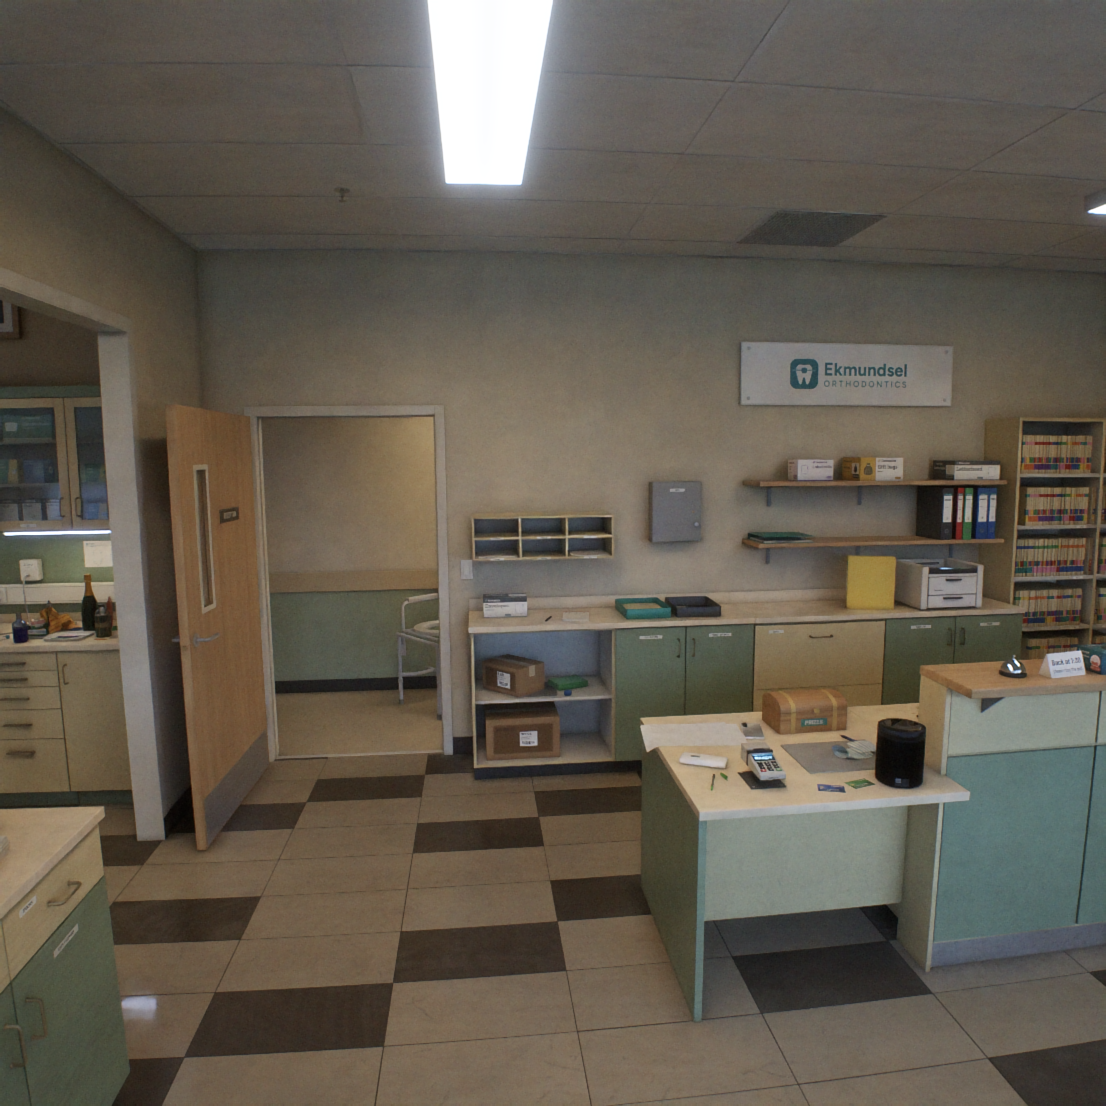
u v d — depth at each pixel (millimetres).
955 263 4701
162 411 3783
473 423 4550
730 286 4621
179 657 3942
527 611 4626
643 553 4751
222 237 4043
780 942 2857
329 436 5838
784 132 2789
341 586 5959
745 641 4393
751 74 2352
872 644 4482
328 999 2562
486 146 2739
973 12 1976
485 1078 2222
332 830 3775
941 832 2602
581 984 2642
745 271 4620
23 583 4245
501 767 4394
